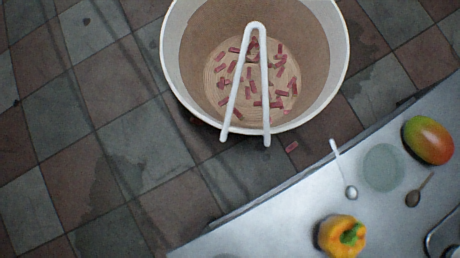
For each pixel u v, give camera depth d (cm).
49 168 99.5
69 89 107.8
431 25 114.9
